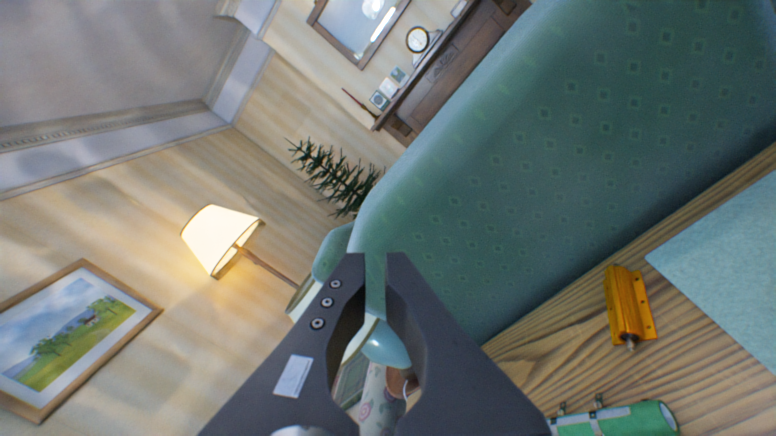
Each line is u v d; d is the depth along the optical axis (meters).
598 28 0.346
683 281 0.364
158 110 2.618
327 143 3.270
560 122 0.399
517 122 0.396
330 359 0.110
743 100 0.397
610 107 0.392
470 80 0.452
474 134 0.409
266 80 3.055
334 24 2.469
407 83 2.413
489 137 0.406
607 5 0.339
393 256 0.144
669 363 0.328
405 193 0.457
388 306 0.136
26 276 1.369
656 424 0.284
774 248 0.316
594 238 0.506
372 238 0.494
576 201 0.465
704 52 0.364
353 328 0.132
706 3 0.337
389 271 0.135
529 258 0.521
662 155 0.433
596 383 0.373
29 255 1.427
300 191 3.269
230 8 2.476
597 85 0.377
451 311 0.581
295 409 0.087
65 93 1.829
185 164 2.461
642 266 0.419
